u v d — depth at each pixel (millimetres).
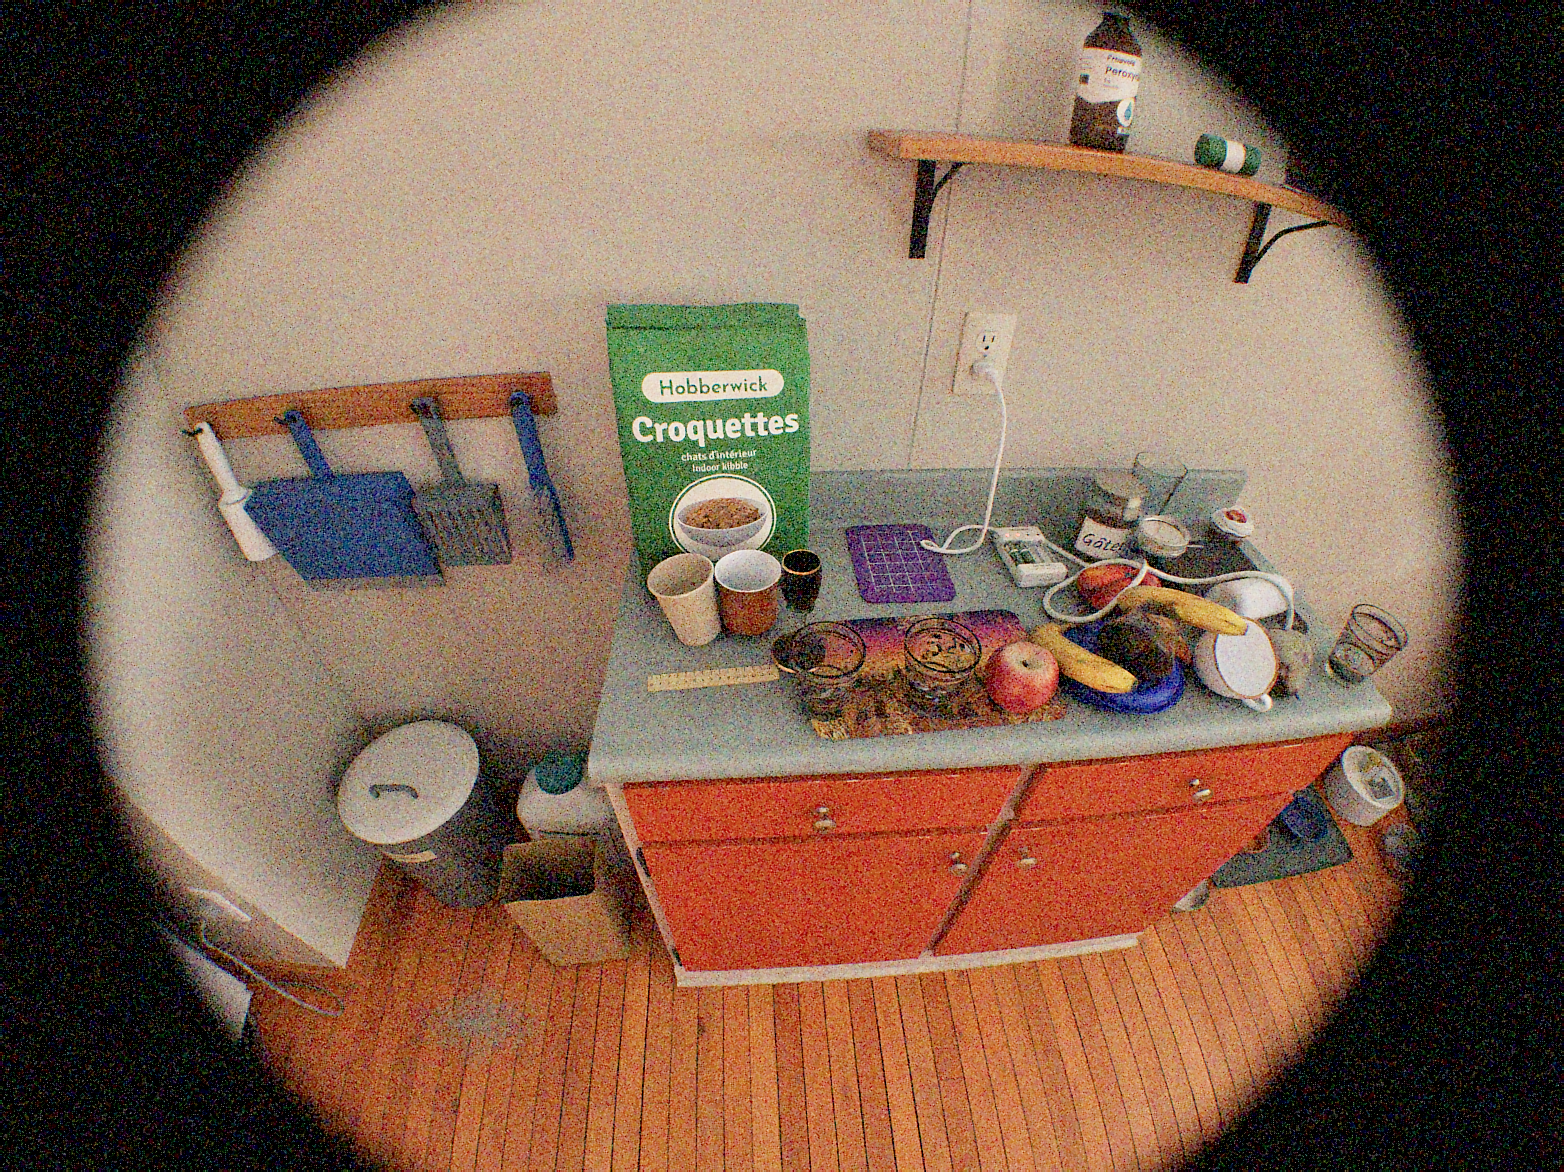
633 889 1347
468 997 1159
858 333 772
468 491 858
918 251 703
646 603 813
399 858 1096
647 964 1226
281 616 1016
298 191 602
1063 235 695
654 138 612
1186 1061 1049
